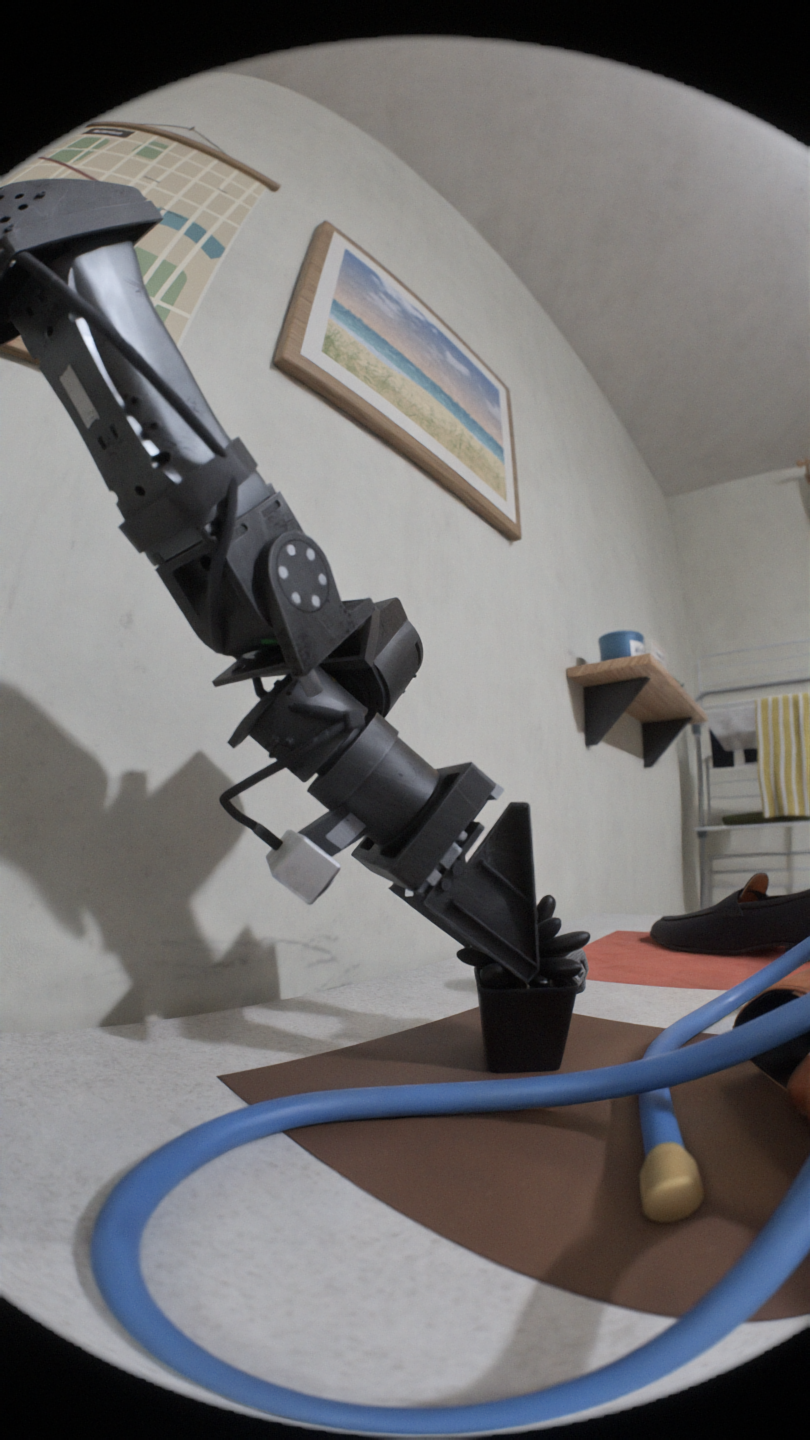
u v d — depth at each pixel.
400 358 0.663
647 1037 0.323
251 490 0.233
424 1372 0.064
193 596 0.250
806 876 1.740
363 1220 0.144
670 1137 0.163
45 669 0.320
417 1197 0.160
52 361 0.168
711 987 0.425
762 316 1.181
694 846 1.860
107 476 0.209
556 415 1.216
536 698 0.898
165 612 0.401
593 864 1.031
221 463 0.209
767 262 0.950
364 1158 0.188
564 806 0.944
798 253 0.858
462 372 0.804
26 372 0.290
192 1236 0.118
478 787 0.277
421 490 0.701
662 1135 0.166
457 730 0.704
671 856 1.555
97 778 0.346
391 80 0.508
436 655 0.685
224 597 0.240
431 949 0.616
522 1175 0.174
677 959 0.548
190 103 0.319
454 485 0.742
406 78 0.501
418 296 0.768
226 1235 0.123
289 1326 0.081
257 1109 0.200
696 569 2.205
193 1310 0.078
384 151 0.765
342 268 0.579
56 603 0.328
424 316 0.733
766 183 0.627
